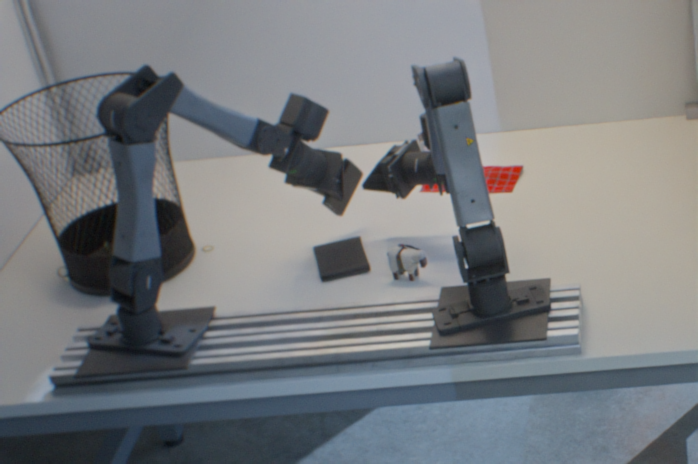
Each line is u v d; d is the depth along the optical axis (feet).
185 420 7.393
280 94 9.568
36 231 9.098
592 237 8.221
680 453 10.268
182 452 10.949
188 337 7.344
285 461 10.701
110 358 7.306
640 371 7.190
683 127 9.442
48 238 8.988
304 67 9.458
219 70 9.476
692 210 8.383
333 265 8.150
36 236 9.033
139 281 7.150
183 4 9.224
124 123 6.824
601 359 7.112
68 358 7.428
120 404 7.300
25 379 7.505
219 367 7.211
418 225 8.594
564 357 7.133
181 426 11.068
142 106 6.877
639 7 9.202
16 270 8.641
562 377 7.216
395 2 9.201
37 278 8.517
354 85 9.526
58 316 8.074
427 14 9.244
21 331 7.966
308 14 9.252
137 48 9.396
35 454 11.140
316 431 11.004
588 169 9.030
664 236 8.138
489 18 9.254
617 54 9.383
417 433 10.837
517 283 7.538
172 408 7.351
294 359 7.179
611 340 7.226
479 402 11.114
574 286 7.484
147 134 6.944
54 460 11.039
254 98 9.586
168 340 7.306
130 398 7.278
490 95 9.555
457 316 7.225
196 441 11.060
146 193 7.056
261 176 9.477
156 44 9.379
